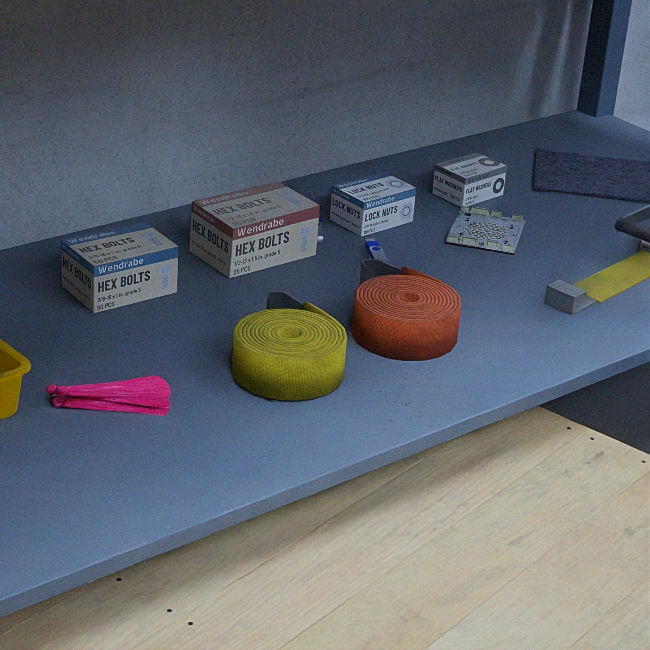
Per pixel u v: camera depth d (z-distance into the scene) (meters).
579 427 1.893
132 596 1.549
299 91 2.240
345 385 1.743
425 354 1.802
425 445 1.670
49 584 1.403
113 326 1.826
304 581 1.590
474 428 1.713
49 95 1.977
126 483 1.545
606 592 1.609
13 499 1.508
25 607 1.396
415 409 1.708
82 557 1.435
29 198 2.022
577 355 1.843
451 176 2.200
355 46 2.273
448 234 2.111
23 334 1.794
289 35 2.186
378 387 1.745
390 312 1.797
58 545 1.448
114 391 1.660
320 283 1.962
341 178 2.265
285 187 2.044
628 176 2.334
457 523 1.698
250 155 2.231
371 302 1.816
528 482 1.779
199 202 1.983
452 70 2.422
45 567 1.418
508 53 2.487
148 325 1.834
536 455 1.831
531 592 1.600
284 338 1.722
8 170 1.984
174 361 1.764
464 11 2.386
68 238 1.881
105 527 1.478
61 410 1.656
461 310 1.924
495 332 1.879
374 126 2.364
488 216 2.174
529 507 1.735
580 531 1.701
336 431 1.657
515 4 2.451
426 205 2.200
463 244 2.086
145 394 1.669
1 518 1.479
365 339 1.815
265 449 1.617
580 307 1.946
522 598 1.590
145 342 1.798
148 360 1.762
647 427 2.140
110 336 1.804
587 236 2.145
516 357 1.828
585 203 2.247
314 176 2.264
